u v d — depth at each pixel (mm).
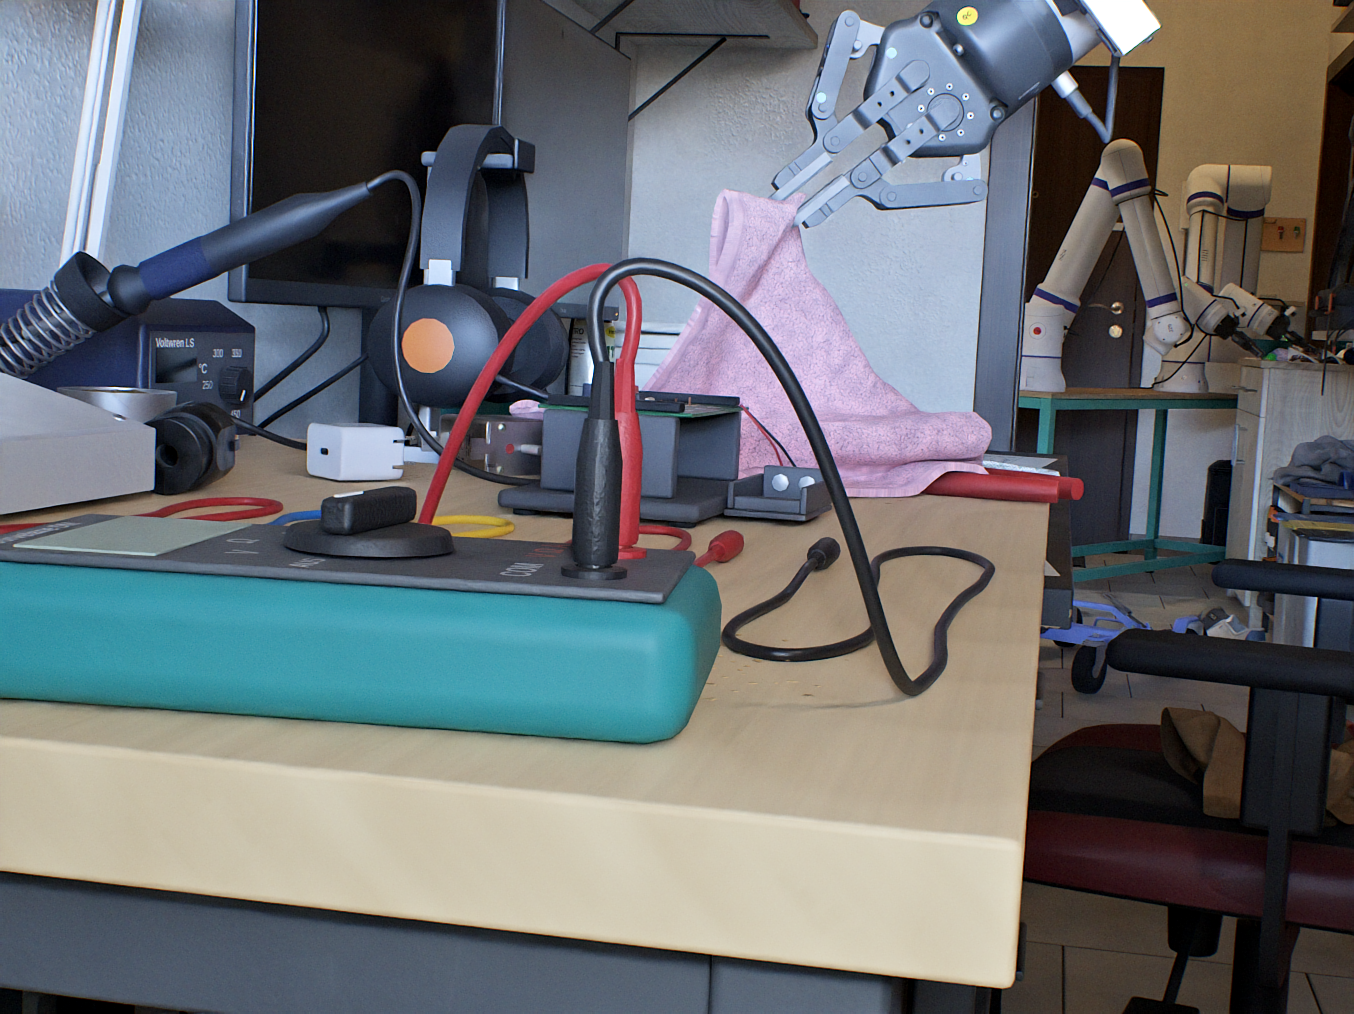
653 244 3100
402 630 375
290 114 1315
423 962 377
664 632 372
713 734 394
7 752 360
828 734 400
